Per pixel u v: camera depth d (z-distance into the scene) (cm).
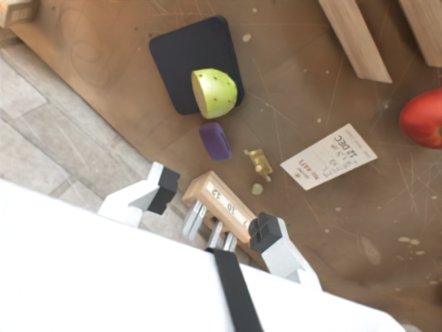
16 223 5.3
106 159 42.1
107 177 41.0
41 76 39.0
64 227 5.8
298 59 27.1
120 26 31.2
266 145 36.3
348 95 27.9
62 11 32.4
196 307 6.2
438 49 21.4
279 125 33.3
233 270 7.6
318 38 25.2
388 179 33.5
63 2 31.5
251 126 34.9
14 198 5.6
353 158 33.0
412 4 20.1
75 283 5.1
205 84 25.4
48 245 5.3
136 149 47.6
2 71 35.0
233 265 7.8
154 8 28.4
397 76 25.1
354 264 48.7
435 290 46.1
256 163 37.9
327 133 31.9
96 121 43.4
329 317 8.6
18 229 5.2
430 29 20.7
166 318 5.6
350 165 33.8
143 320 5.3
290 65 27.8
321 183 37.7
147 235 7.0
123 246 6.3
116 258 5.9
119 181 42.4
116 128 44.4
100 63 36.0
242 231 43.4
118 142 45.2
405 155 30.4
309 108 30.4
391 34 23.1
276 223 13.0
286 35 25.9
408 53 23.6
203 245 51.2
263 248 12.8
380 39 23.6
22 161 32.8
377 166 32.7
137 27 30.6
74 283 5.1
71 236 5.7
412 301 50.8
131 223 7.8
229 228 43.6
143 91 36.9
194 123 37.9
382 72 24.0
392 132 29.1
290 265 11.7
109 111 42.1
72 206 6.4
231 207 43.6
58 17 33.2
